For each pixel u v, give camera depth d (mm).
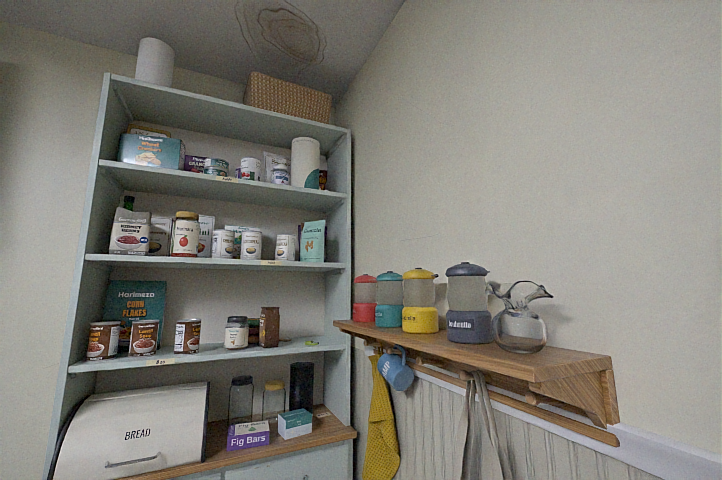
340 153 1454
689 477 373
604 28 501
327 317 1461
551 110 573
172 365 1215
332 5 1112
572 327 513
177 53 1334
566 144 543
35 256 1115
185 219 1155
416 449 865
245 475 987
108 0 1092
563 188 543
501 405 614
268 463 1025
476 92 749
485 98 722
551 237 556
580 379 434
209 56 1351
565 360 428
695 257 388
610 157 480
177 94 1121
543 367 396
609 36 493
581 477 487
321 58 1364
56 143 1188
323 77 1484
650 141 436
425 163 919
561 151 550
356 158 1402
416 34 1013
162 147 1101
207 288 1307
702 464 357
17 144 1140
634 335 438
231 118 1276
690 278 390
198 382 1165
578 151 524
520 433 585
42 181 1154
